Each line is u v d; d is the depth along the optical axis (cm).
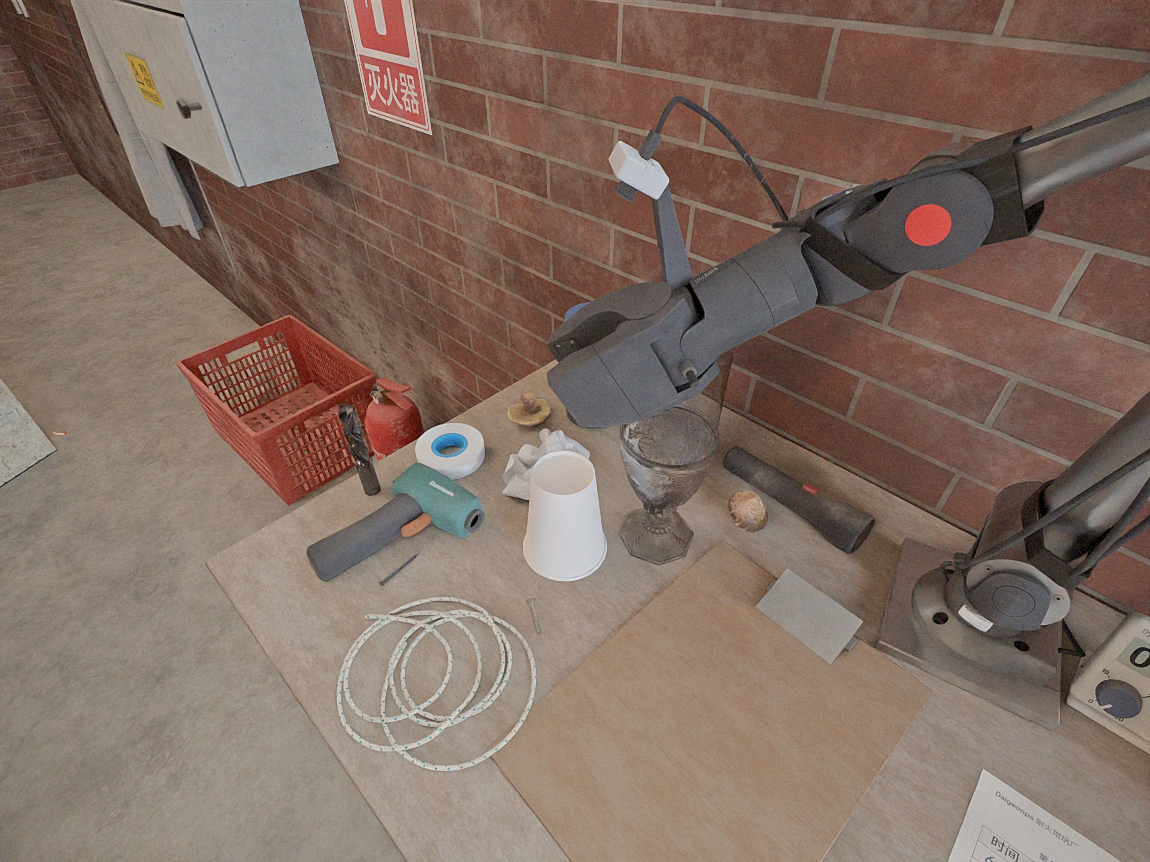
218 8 102.4
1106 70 42.4
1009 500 51.0
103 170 318.1
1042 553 43.3
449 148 99.6
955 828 44.8
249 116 113.1
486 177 96.4
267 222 178.5
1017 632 52.1
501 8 77.9
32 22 270.1
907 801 46.2
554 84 77.7
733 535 65.5
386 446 144.2
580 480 57.1
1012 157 34.7
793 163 60.9
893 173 55.0
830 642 55.1
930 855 43.6
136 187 281.4
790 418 76.6
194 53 103.2
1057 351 52.6
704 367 48.6
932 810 45.7
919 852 43.7
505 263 104.0
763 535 65.5
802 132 58.9
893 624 55.9
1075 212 47.2
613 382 47.8
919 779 47.3
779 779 47.1
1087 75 43.2
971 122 49.2
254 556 63.9
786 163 61.4
